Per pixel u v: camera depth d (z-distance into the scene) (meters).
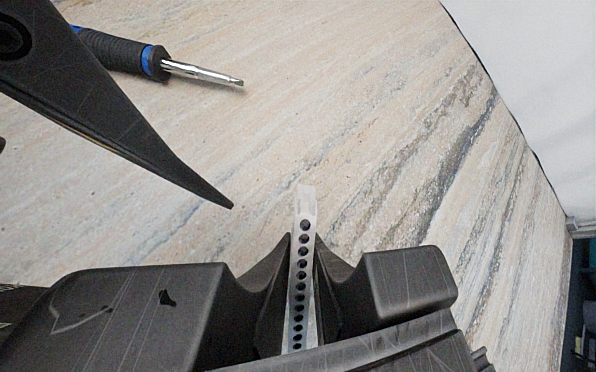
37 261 0.129
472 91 0.492
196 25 0.234
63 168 0.148
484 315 0.341
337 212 0.269
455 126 0.425
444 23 0.514
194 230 0.189
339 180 0.281
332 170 0.279
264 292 0.054
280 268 0.079
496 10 0.462
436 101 0.416
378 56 0.372
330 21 0.340
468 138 0.437
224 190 0.211
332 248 0.254
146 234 0.169
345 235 0.266
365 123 0.323
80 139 0.158
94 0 0.185
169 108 0.201
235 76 0.245
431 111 0.401
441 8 0.529
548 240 0.506
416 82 0.402
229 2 0.262
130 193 0.169
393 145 0.338
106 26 0.186
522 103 0.530
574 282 1.928
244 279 0.061
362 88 0.337
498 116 0.525
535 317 0.408
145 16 0.207
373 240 0.282
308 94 0.289
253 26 0.272
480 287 0.352
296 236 0.104
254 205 0.223
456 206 0.371
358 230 0.276
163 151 0.063
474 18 0.503
